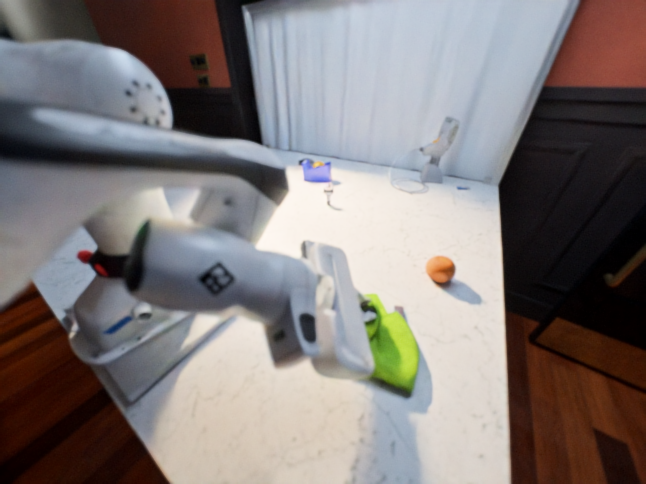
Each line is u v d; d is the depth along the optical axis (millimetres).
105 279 342
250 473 252
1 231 105
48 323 1296
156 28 1856
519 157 1009
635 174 846
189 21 1639
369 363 275
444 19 854
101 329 326
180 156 167
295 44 1198
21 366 1091
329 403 309
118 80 214
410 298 463
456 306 446
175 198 886
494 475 249
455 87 937
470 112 952
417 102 1028
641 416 918
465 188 951
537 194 1036
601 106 806
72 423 905
